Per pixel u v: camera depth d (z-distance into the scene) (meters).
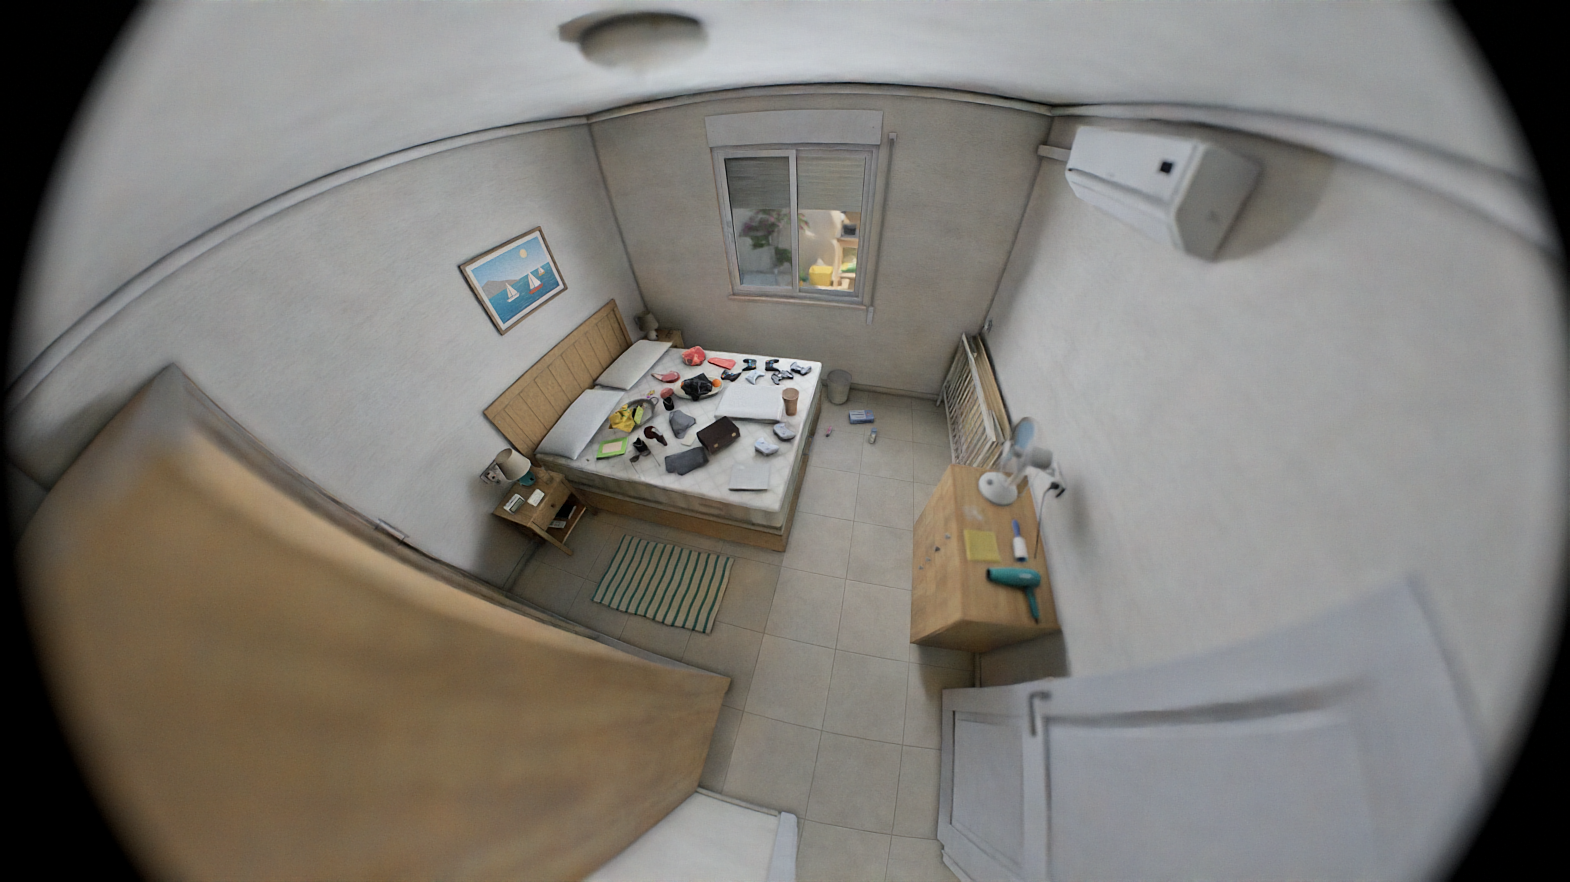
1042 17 0.378
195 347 0.408
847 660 1.781
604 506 2.407
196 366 0.421
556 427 2.126
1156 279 0.845
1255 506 0.493
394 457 1.250
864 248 2.364
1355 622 0.184
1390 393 0.223
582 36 0.478
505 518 1.838
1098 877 0.399
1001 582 1.225
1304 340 0.393
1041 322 1.640
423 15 0.203
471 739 0.307
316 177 0.627
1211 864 0.218
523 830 0.358
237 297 0.517
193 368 0.412
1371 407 0.259
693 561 2.195
